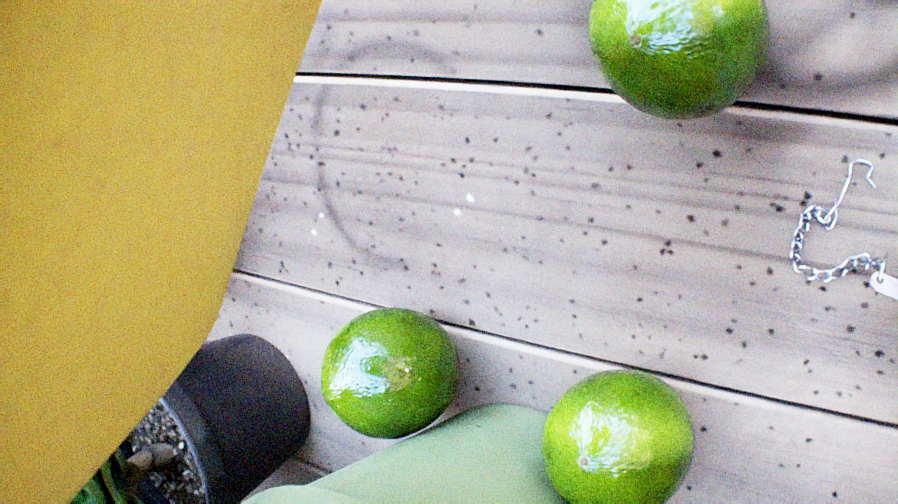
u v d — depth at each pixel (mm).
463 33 302
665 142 270
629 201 283
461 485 264
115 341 89
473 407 349
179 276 106
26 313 67
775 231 256
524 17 287
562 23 279
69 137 65
